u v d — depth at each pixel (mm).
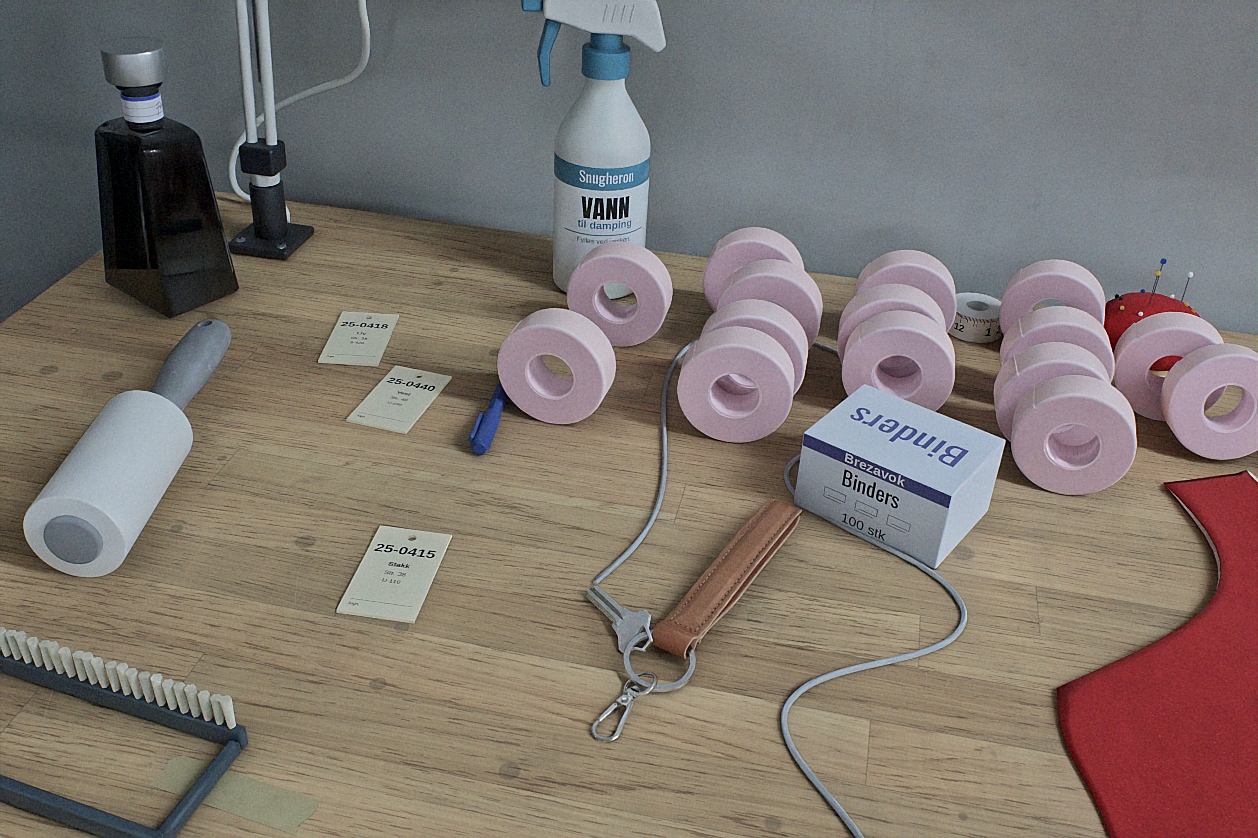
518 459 731
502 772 532
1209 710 577
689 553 664
